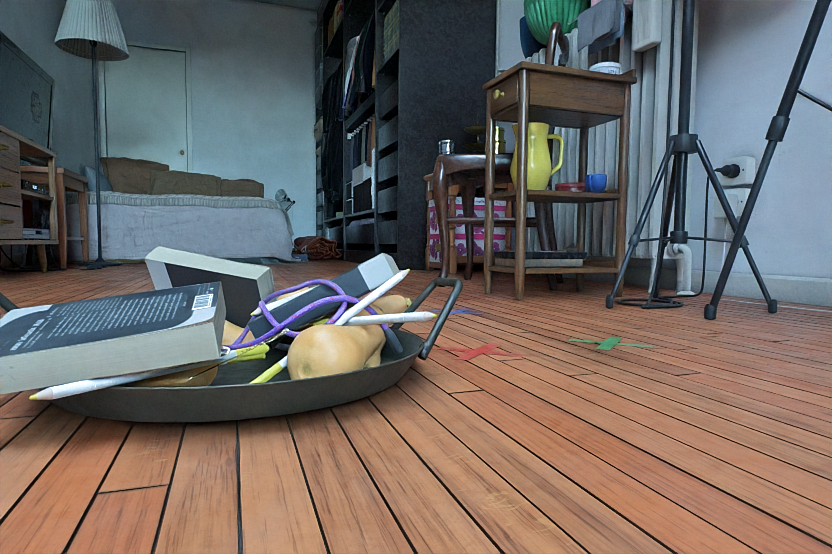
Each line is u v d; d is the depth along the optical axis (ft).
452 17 9.558
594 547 0.860
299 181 18.443
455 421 1.463
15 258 9.696
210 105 17.339
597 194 4.822
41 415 1.480
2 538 0.868
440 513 0.962
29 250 10.056
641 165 5.524
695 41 5.378
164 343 1.247
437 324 1.954
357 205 12.784
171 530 0.899
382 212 10.603
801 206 4.640
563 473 1.135
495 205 8.864
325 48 16.774
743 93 5.149
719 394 1.752
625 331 3.019
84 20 9.393
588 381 1.902
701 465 1.183
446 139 9.680
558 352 2.411
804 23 4.594
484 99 9.875
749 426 1.444
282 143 18.169
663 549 0.856
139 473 1.116
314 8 18.041
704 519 0.952
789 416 1.531
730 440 1.343
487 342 2.641
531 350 2.454
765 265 4.960
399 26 9.256
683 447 1.289
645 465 1.182
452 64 9.619
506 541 0.873
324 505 0.988
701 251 5.634
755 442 1.326
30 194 7.044
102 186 14.384
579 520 0.944
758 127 5.007
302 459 1.196
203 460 1.186
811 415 1.546
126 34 16.413
